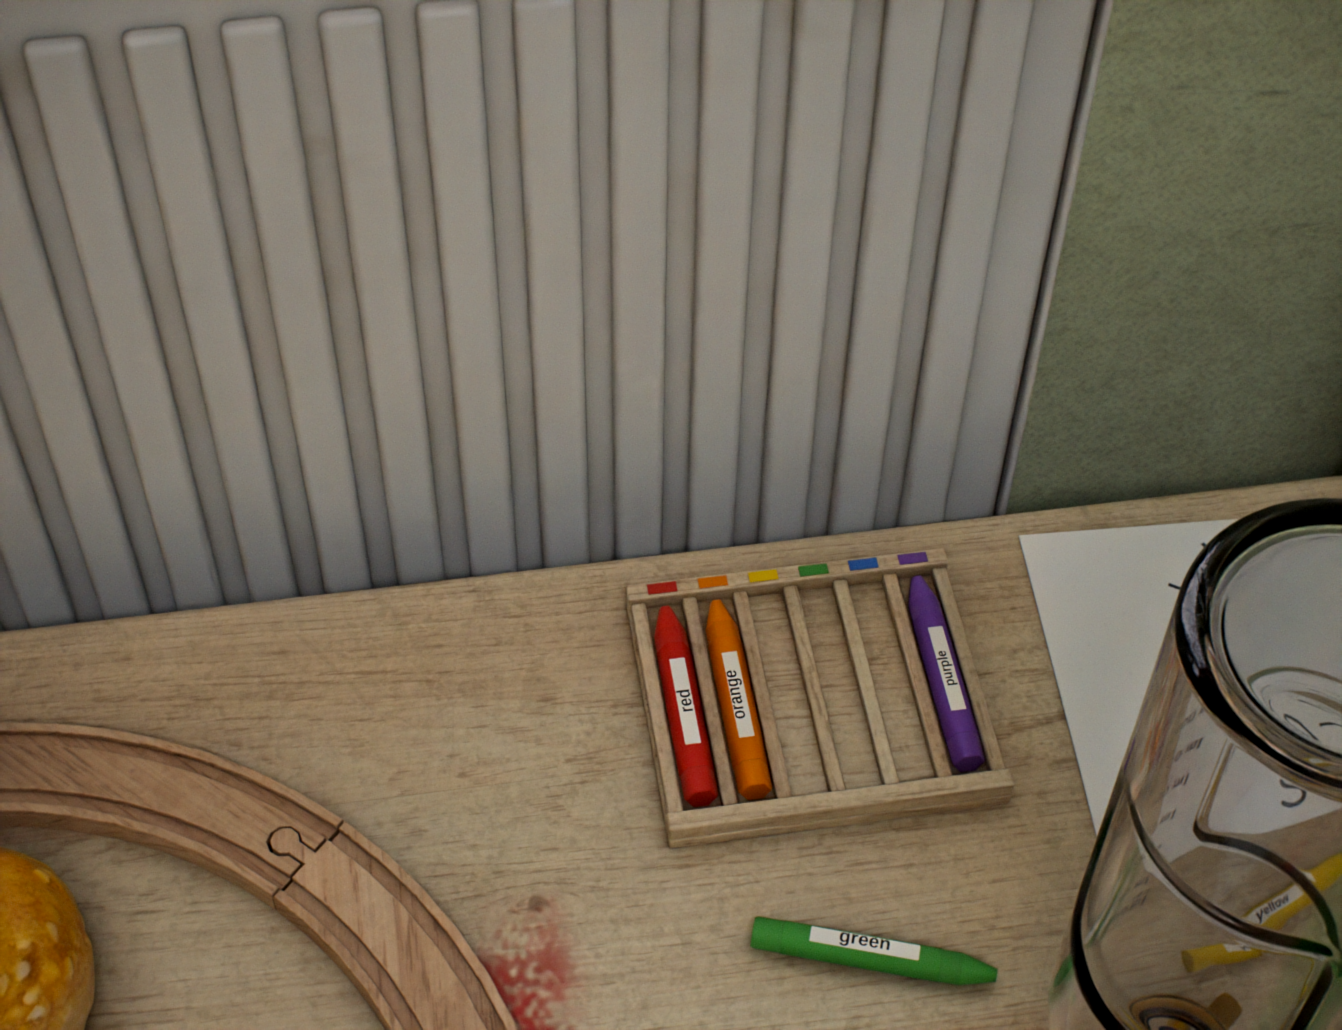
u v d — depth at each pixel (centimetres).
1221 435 111.9
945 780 79.4
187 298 78.8
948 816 80.1
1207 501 90.0
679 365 86.7
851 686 83.0
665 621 83.6
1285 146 96.0
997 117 78.1
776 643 84.3
